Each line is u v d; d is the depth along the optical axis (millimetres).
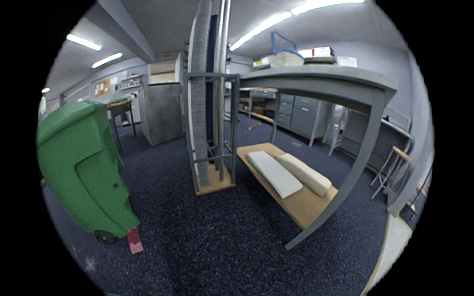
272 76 440
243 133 2177
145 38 1294
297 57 389
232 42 2399
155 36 1388
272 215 677
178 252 389
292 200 551
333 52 1184
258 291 211
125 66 1999
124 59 1793
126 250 250
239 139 1899
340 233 405
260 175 763
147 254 303
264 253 428
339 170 1101
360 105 374
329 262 251
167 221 562
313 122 1594
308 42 1598
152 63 2503
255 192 886
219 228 584
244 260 395
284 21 1121
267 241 500
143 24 792
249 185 961
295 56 379
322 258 299
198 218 634
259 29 1552
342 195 218
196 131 682
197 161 719
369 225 309
